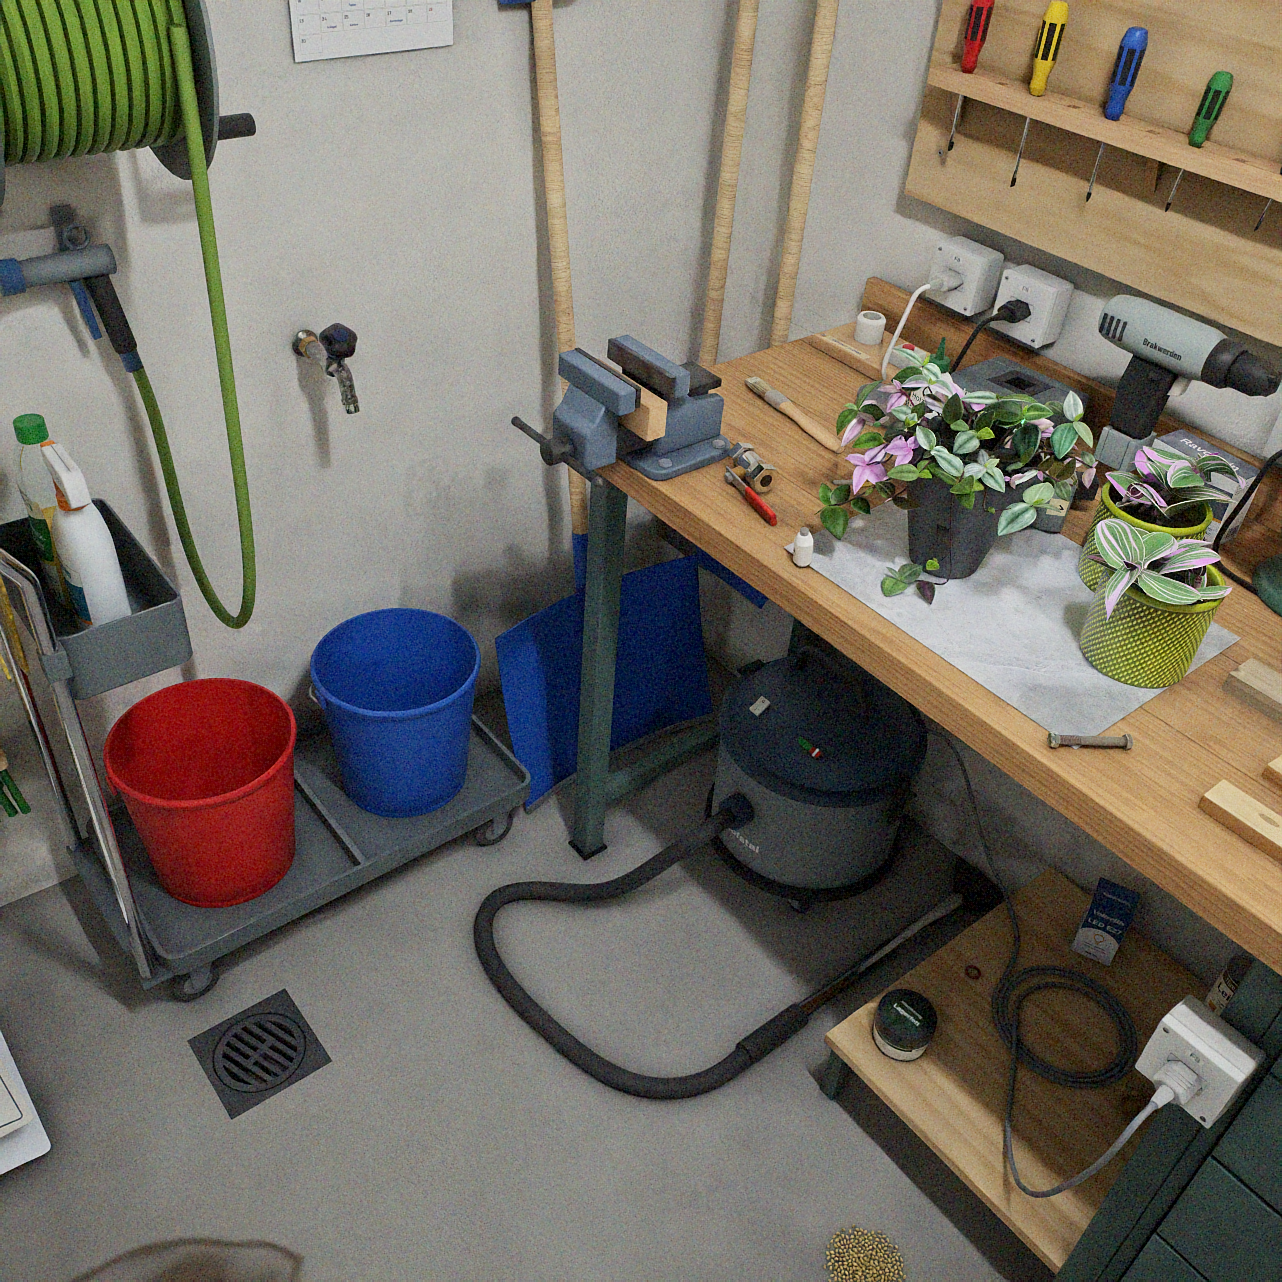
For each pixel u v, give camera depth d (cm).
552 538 239.7
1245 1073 111.8
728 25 197.6
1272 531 152.5
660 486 150.8
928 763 222.7
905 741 192.8
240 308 172.2
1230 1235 123.3
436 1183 169.4
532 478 227.3
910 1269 164.7
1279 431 144.6
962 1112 166.0
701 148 210.5
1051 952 188.4
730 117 193.1
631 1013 193.0
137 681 195.0
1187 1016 116.0
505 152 186.8
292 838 194.7
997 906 194.8
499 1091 180.9
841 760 187.1
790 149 197.2
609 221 206.9
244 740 197.7
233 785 203.0
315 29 157.9
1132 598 120.8
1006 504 130.1
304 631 211.2
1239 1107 118.8
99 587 145.8
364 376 192.1
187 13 119.3
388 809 204.9
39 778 193.4
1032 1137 163.9
